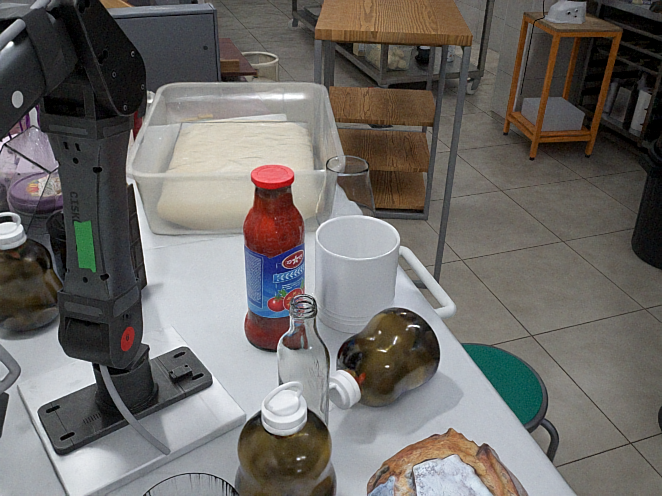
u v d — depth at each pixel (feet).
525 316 7.817
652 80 13.066
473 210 10.088
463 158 11.782
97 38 1.647
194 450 2.288
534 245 9.241
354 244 3.029
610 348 7.347
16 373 1.353
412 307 3.042
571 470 5.867
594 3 12.539
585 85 12.652
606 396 6.690
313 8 19.213
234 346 2.770
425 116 9.177
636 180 11.211
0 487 2.126
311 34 19.264
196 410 2.383
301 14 18.913
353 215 2.956
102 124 1.807
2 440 2.295
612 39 11.806
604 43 13.122
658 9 10.088
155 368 2.520
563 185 10.949
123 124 1.902
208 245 3.458
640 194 10.746
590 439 6.187
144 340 2.709
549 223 9.804
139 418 2.332
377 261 2.670
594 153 12.174
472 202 10.317
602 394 6.714
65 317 2.073
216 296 3.072
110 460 2.177
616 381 6.886
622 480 5.782
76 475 2.120
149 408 2.343
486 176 11.158
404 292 3.143
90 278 2.011
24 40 1.486
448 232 9.486
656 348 7.366
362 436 2.366
